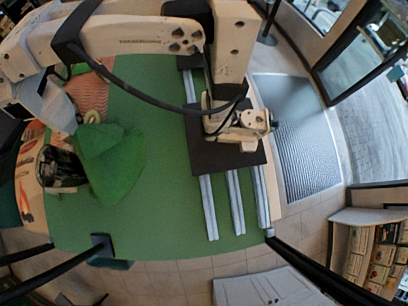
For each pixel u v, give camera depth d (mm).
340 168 1202
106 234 287
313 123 1280
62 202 298
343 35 637
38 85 64
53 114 89
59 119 101
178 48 68
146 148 322
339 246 946
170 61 364
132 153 310
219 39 61
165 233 293
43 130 486
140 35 52
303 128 1268
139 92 53
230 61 79
